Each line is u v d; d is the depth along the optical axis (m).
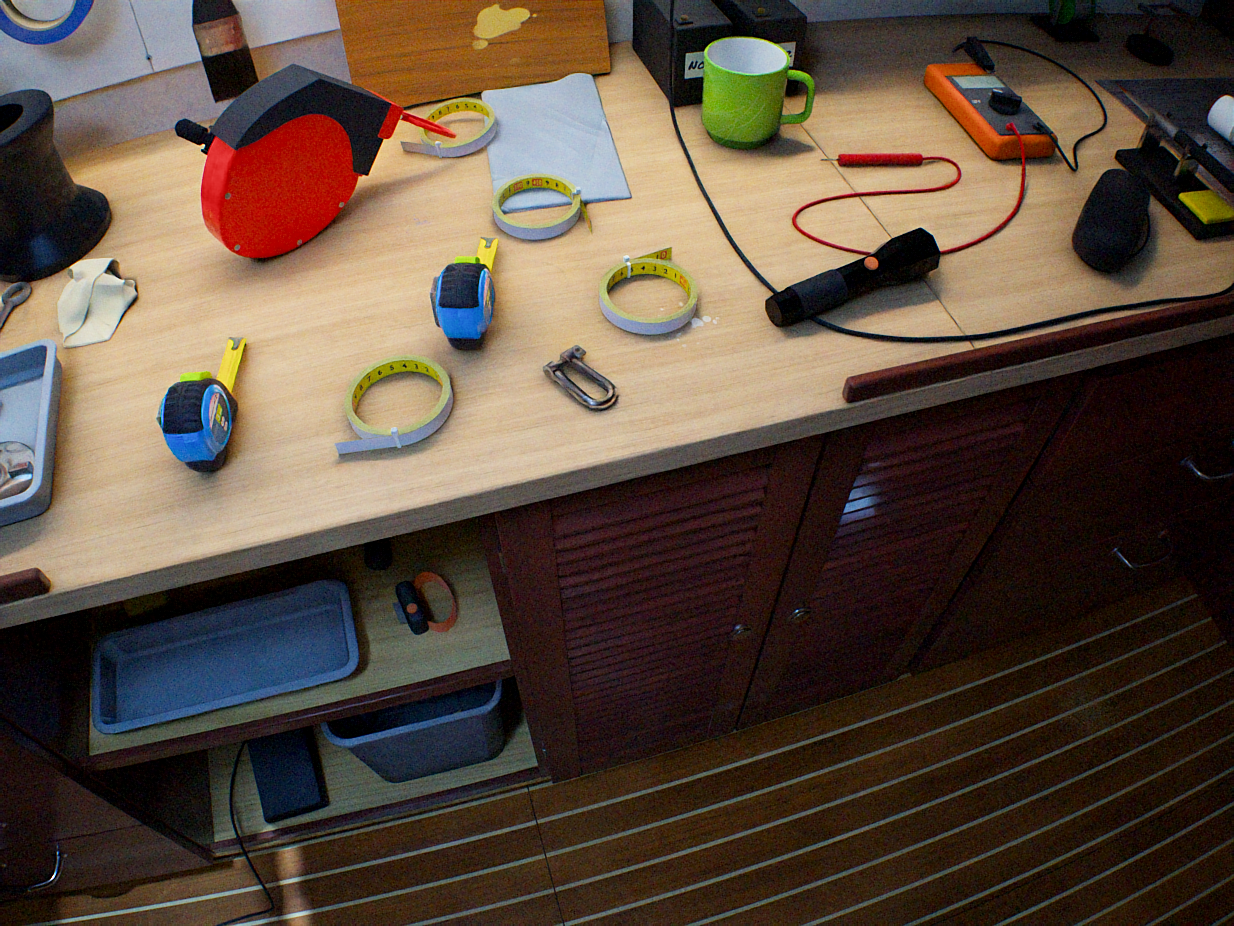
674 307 0.721
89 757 0.862
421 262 0.760
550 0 0.894
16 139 0.671
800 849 1.279
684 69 0.880
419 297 0.732
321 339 0.704
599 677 0.996
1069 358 0.697
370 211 0.808
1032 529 1.022
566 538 0.746
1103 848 1.251
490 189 0.825
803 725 1.402
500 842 1.292
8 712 0.744
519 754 1.283
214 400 0.599
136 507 0.604
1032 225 0.797
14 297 0.741
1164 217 0.817
